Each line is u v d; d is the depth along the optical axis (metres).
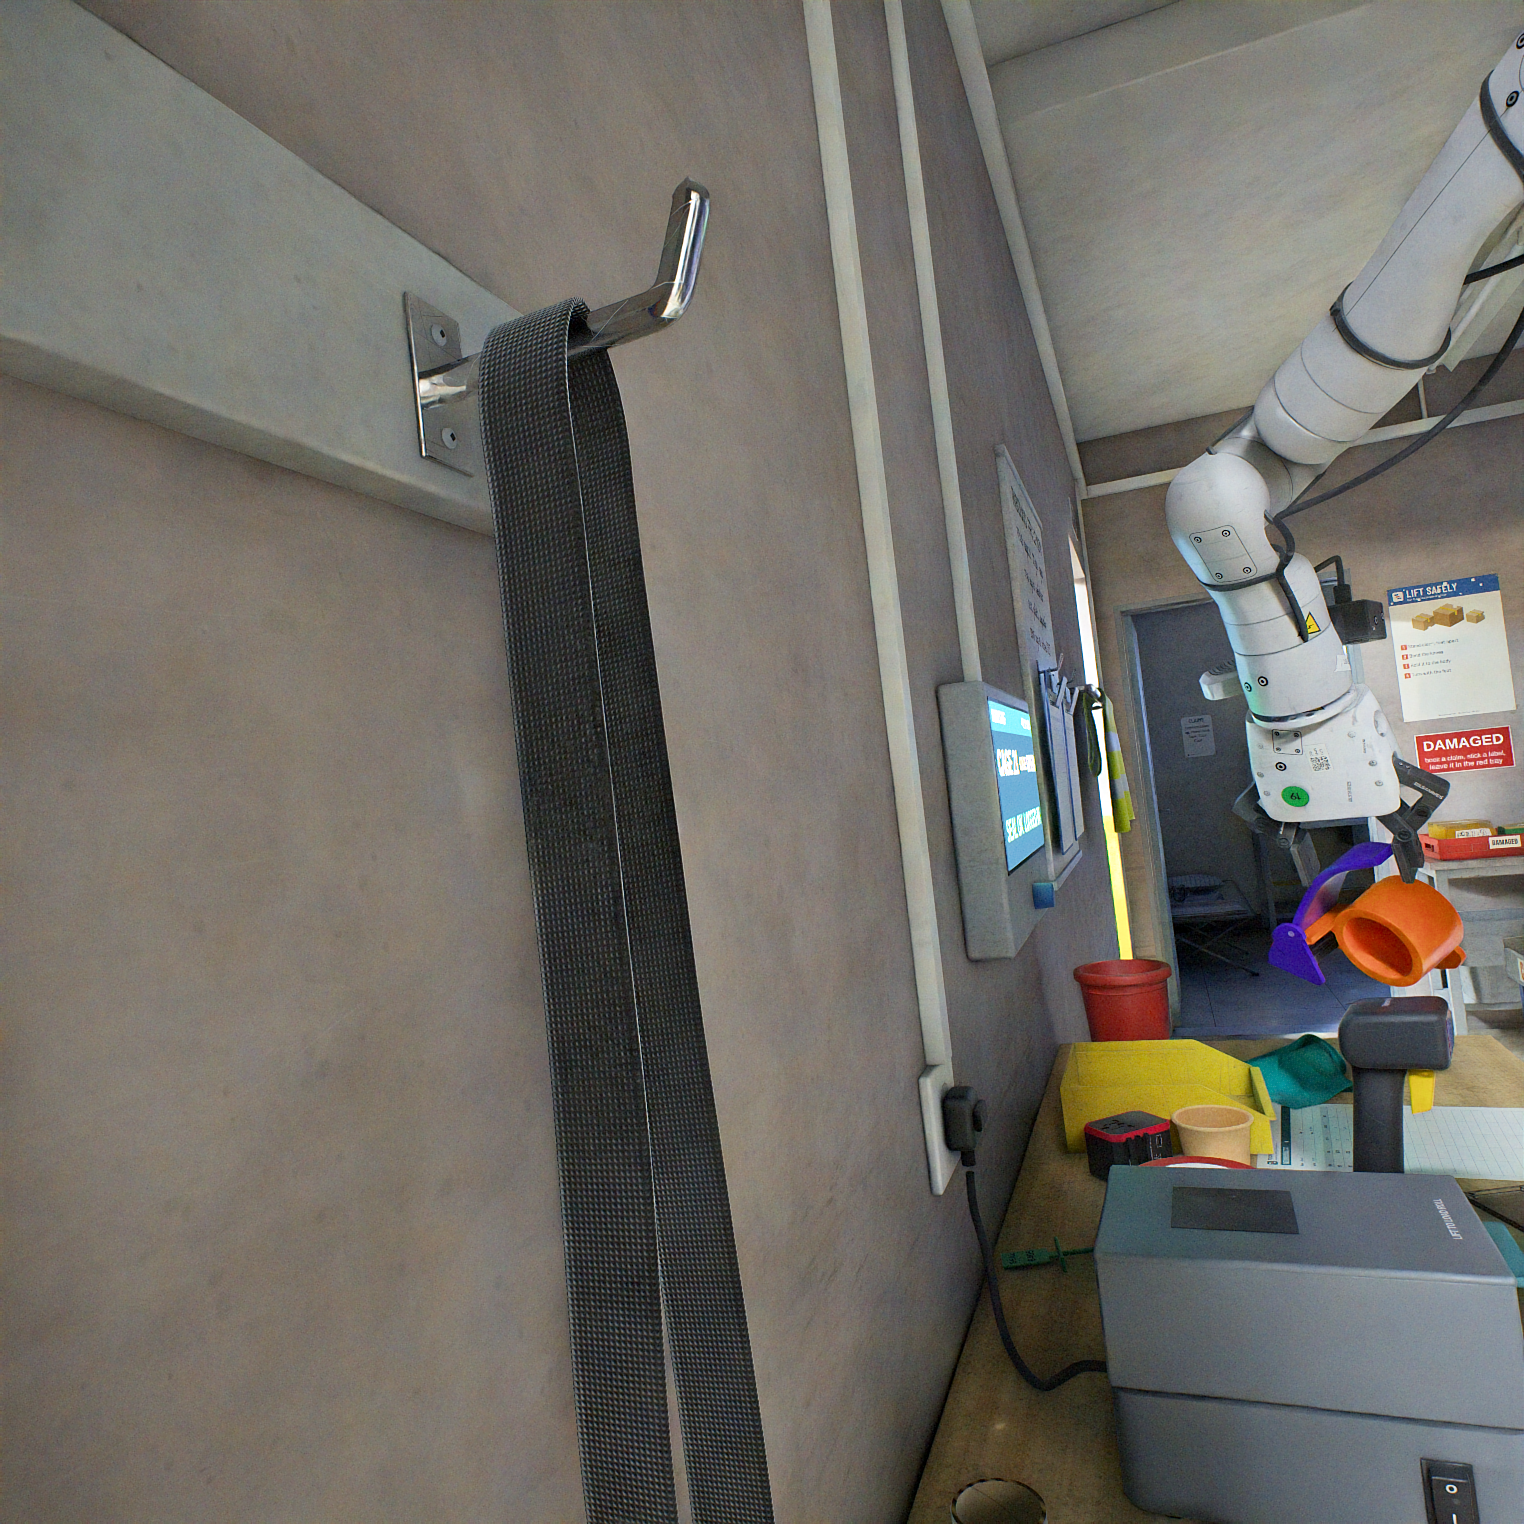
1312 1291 0.532
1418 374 0.636
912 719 0.802
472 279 0.304
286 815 0.236
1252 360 4.310
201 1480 0.198
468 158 0.339
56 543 0.193
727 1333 0.271
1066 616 3.041
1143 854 5.054
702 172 0.548
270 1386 0.215
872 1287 0.597
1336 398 0.654
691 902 0.431
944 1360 0.730
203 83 0.239
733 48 0.625
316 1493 0.222
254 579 0.236
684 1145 0.275
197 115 0.215
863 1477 0.546
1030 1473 0.619
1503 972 4.233
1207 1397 0.555
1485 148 0.529
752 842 0.503
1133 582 5.063
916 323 1.137
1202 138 2.711
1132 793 5.070
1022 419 2.362
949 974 0.899
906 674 0.800
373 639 0.270
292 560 0.247
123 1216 0.190
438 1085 0.273
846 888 0.641
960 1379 0.724
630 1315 0.244
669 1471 0.241
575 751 0.249
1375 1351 0.522
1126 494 5.072
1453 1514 0.505
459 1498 0.263
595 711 0.247
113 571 0.203
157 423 0.214
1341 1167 1.007
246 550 0.234
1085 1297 0.816
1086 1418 0.665
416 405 0.270
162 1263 0.196
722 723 0.485
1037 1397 0.693
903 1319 0.648
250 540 0.236
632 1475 0.244
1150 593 5.037
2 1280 0.170
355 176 0.285
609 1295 0.246
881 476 0.799
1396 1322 0.518
